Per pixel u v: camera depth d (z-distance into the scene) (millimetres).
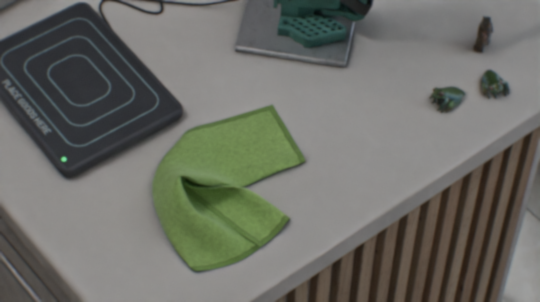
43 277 1884
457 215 1982
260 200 1770
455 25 1977
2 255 1844
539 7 2002
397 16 1985
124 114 1844
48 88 1867
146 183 1799
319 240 1754
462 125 1870
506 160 1958
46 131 1824
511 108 1889
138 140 1831
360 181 1810
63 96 1859
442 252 2007
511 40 1963
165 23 1966
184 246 1731
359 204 1788
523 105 1893
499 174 1988
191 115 1868
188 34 1955
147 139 1842
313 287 1829
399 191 1802
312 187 1802
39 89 1866
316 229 1763
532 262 2836
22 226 1758
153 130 1837
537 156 2049
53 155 1801
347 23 1962
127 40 1945
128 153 1828
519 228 2182
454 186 1892
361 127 1863
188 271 1721
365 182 1809
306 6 1923
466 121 1874
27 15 1968
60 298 1868
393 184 1808
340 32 1929
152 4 1987
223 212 1772
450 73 1924
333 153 1836
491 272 2208
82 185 1795
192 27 1963
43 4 1982
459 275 2136
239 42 1935
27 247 1776
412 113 1880
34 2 1984
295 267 1729
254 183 1804
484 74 1908
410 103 1890
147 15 1974
